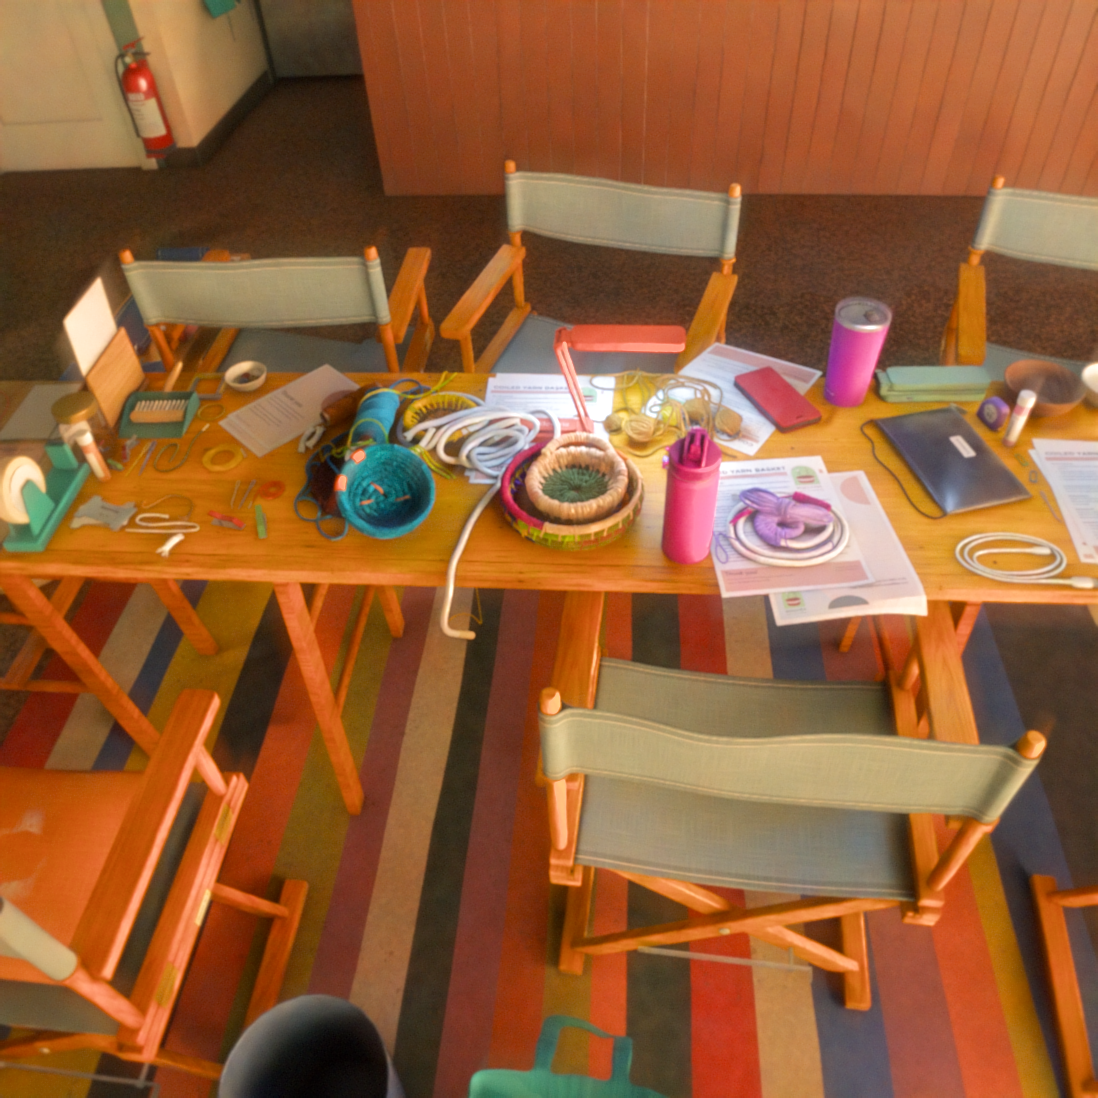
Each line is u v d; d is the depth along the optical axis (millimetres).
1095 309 3060
